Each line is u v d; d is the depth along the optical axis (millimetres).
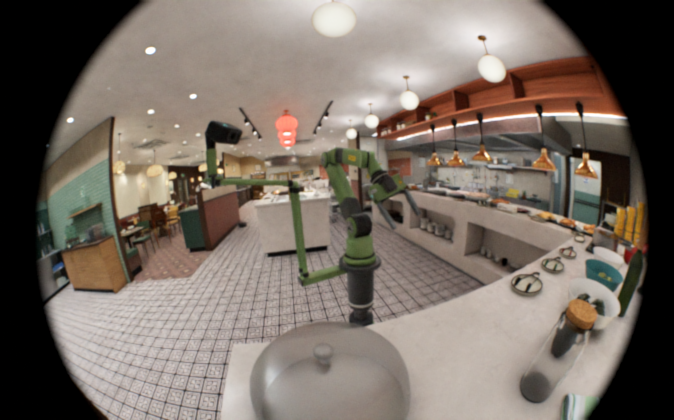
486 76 1009
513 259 1919
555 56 561
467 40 1000
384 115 3997
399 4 747
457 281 2271
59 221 1271
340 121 4485
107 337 1013
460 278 2327
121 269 2129
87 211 1669
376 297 2154
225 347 1427
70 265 1337
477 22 708
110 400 414
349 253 790
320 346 257
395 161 10288
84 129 1104
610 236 507
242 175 12674
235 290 2358
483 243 2414
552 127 1771
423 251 3270
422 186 4683
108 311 1416
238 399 285
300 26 1024
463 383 293
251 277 2701
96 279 1659
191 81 1402
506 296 530
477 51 1119
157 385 831
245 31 930
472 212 2172
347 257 794
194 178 11695
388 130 4449
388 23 1004
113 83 622
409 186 4104
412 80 2125
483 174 5092
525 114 1571
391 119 4081
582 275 472
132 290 2062
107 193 1809
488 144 4454
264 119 3614
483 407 222
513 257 1918
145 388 744
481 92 1973
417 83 2203
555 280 521
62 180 1148
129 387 659
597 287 277
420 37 1143
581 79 509
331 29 699
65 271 1490
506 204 1783
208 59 1142
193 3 405
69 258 1312
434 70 1749
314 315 1913
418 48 1337
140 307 1723
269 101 2678
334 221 5453
